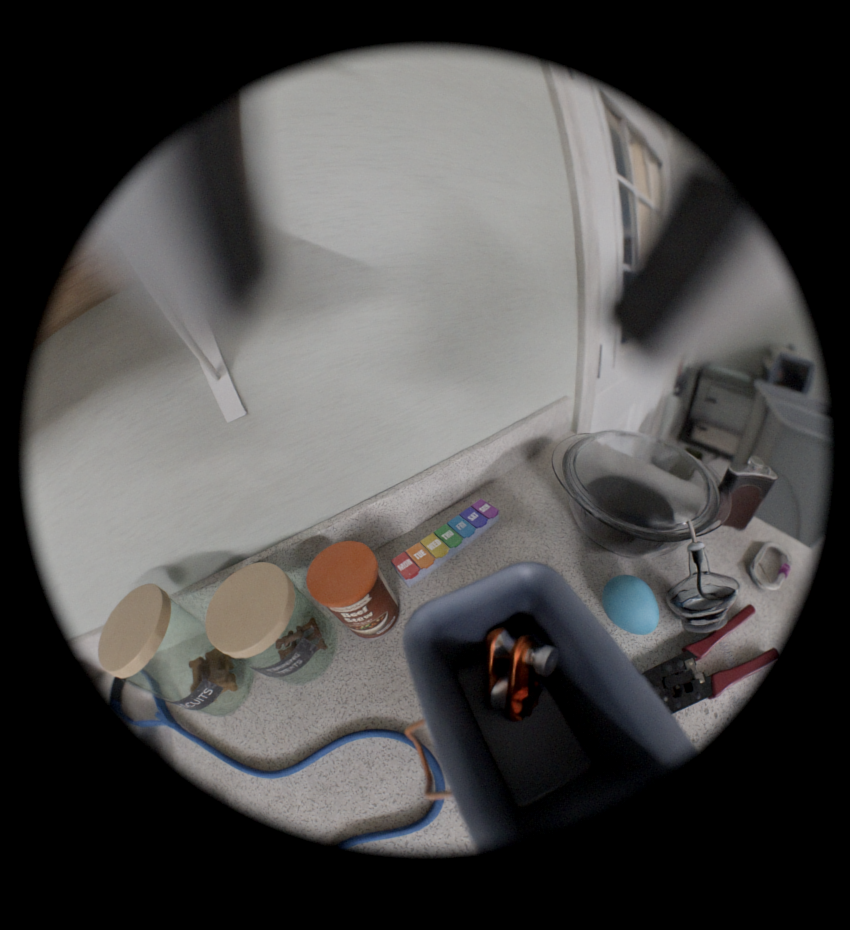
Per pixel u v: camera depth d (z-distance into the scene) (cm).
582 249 40.2
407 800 12.1
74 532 15.5
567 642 15.5
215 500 26.2
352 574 24.4
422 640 16.7
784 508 48.5
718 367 139.6
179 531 24.4
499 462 48.8
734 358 137.0
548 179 31.5
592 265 43.6
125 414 17.4
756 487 21.5
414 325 31.8
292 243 20.7
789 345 80.4
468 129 22.0
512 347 42.2
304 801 11.3
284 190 17.6
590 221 38.5
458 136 22.1
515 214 31.8
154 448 20.3
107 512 18.2
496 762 14.3
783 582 15.5
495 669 18.7
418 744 12.2
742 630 14.9
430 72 15.2
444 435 41.6
